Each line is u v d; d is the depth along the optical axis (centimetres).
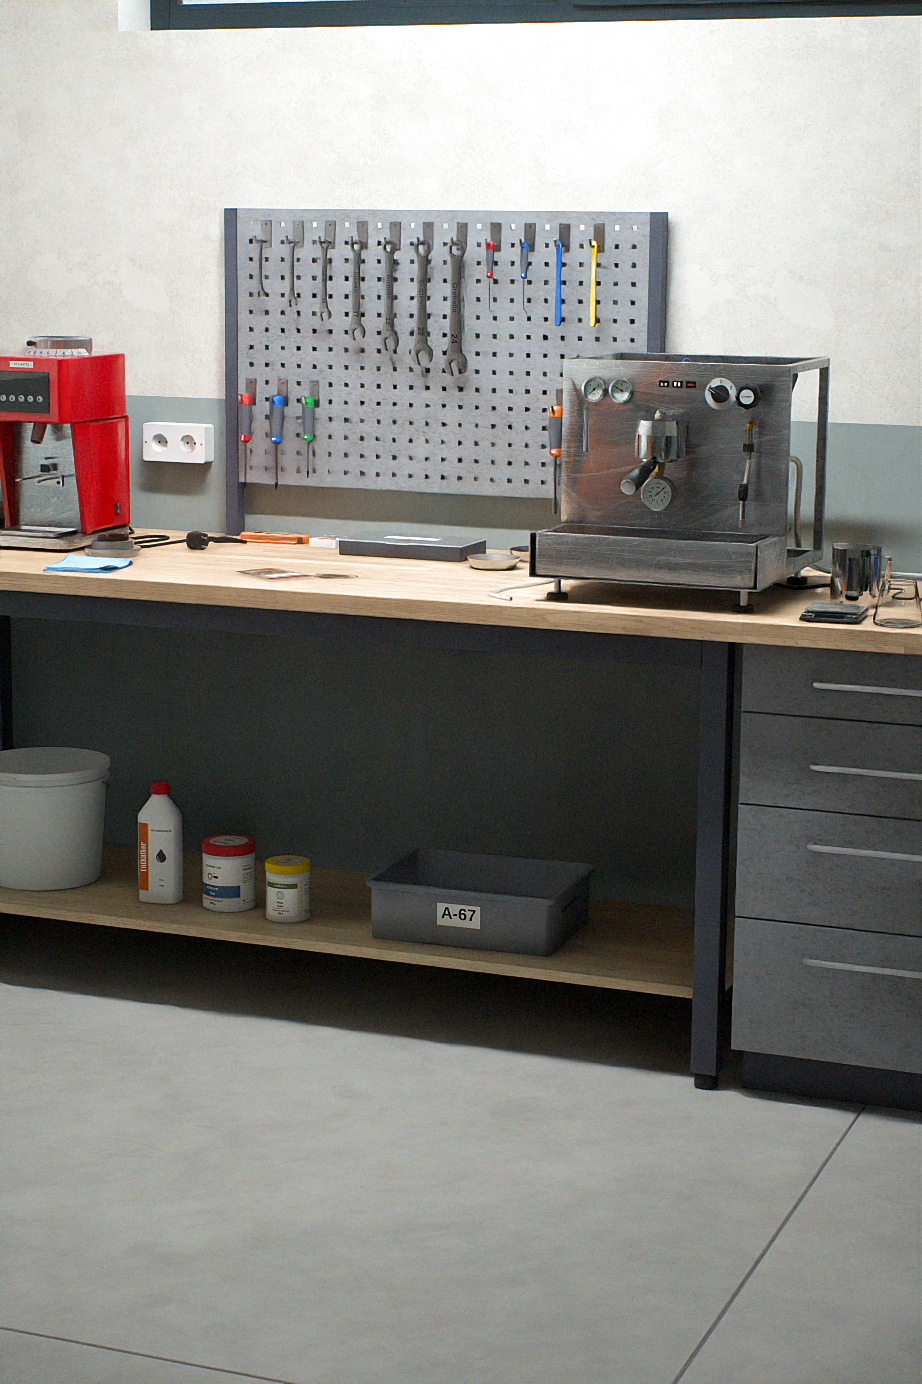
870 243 503.1
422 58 531.0
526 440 532.1
